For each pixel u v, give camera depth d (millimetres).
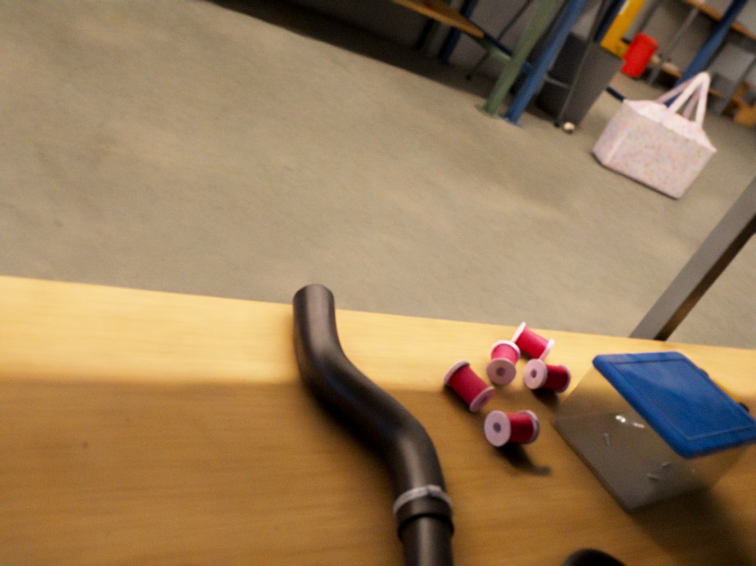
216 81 1803
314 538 530
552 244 1941
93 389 551
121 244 1067
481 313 1414
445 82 3010
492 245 1737
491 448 719
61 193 1104
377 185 1719
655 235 2510
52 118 1280
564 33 2769
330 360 645
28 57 1436
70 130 1274
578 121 3496
